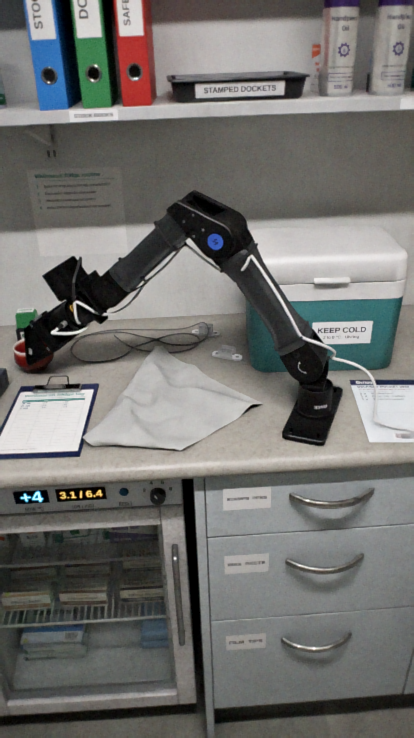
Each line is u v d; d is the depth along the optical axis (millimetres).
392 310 1127
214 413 1073
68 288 1071
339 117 1250
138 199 1314
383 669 1292
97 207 1316
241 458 958
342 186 1325
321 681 1301
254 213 1345
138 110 1001
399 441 981
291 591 1141
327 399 1018
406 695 1473
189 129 1246
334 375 1183
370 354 1178
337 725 1419
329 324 1141
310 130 1260
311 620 1190
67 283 1067
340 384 1152
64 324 1104
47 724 1443
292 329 965
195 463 953
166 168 1284
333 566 1073
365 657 1266
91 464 956
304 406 1030
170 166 1282
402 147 1288
